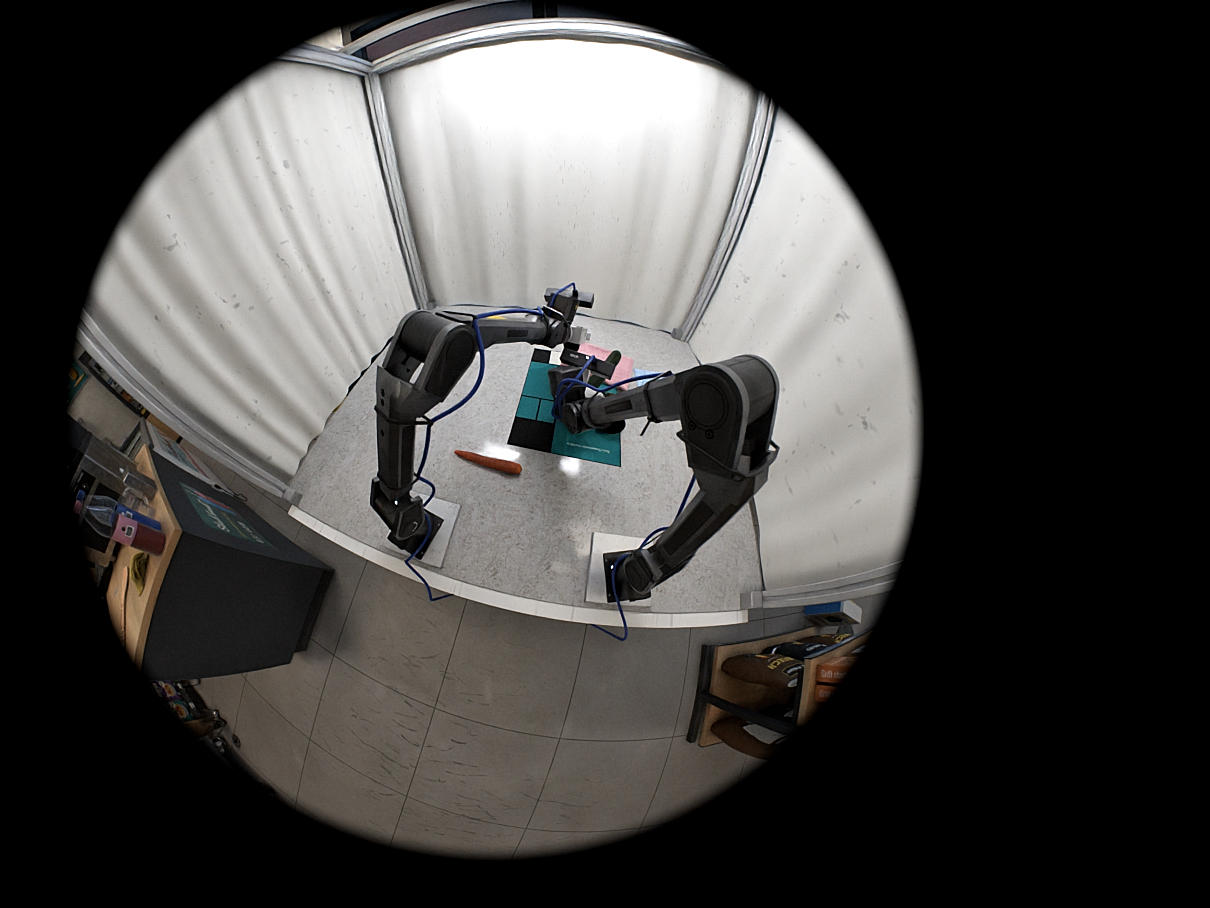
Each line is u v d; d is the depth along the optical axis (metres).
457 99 0.351
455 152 0.514
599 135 0.386
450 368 0.243
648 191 0.481
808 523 0.234
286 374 0.508
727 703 0.353
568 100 0.312
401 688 0.699
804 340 0.273
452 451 0.585
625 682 0.654
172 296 0.181
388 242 0.744
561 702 0.643
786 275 0.289
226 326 0.308
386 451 0.270
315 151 0.309
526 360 0.774
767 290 0.366
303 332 0.524
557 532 0.453
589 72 0.221
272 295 0.397
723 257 0.509
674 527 0.212
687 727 0.425
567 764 0.439
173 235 0.130
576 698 0.646
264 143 0.182
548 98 0.321
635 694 0.607
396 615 0.918
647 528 0.433
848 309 0.144
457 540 0.457
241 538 0.629
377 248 0.701
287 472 0.541
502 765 0.463
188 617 0.277
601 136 0.386
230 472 1.452
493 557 0.433
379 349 0.876
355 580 1.015
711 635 0.682
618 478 0.509
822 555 0.176
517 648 0.819
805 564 0.208
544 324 0.399
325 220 0.453
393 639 0.845
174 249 0.144
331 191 0.427
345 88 0.233
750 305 0.451
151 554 0.245
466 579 0.410
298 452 0.583
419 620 0.907
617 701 0.604
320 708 0.570
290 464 0.552
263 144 0.182
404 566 0.429
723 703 0.366
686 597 0.333
